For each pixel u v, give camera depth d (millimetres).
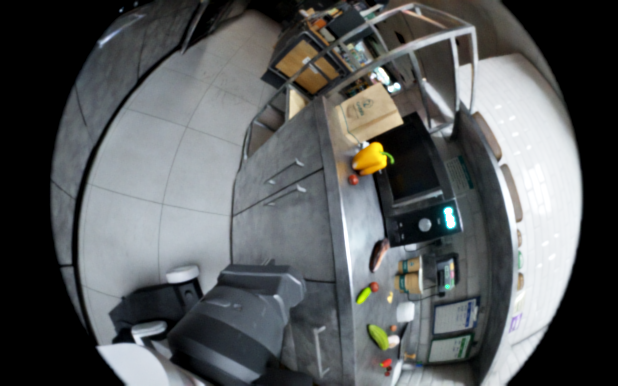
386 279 442
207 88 971
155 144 600
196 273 558
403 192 504
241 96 1279
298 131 525
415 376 330
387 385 275
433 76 582
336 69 1559
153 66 469
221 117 1062
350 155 474
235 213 820
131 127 430
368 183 530
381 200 552
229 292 96
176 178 708
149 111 542
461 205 591
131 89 356
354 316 259
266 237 536
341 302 285
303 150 481
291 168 506
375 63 380
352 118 483
